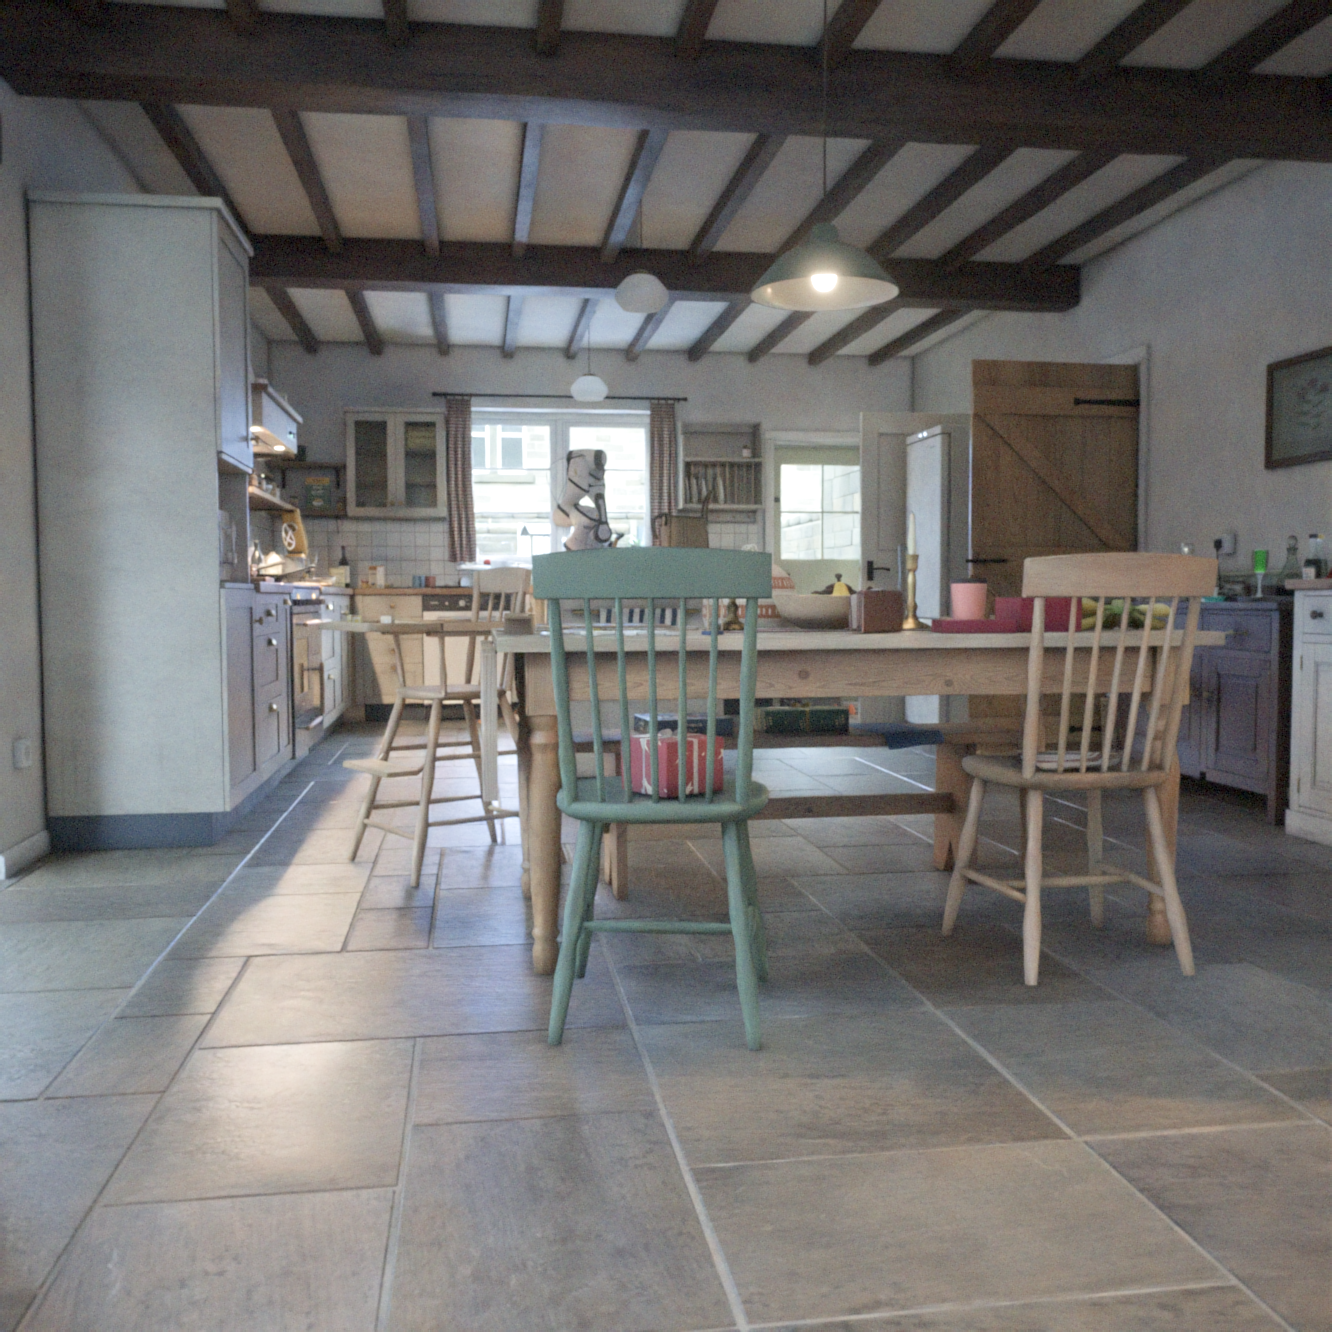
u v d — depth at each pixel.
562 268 6.633
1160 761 2.870
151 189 5.700
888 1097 2.149
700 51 4.180
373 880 3.812
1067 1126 2.035
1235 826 4.654
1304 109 4.508
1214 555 5.804
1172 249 6.122
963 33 4.147
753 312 8.204
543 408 9.339
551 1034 2.402
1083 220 6.218
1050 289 7.035
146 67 3.932
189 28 3.943
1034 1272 1.591
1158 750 3.045
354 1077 2.246
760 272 6.790
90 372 4.196
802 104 4.244
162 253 4.209
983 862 4.040
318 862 4.075
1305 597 4.397
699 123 4.342
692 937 3.162
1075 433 6.395
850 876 3.844
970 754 3.728
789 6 3.953
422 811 3.765
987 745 6.399
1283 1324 1.482
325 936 3.182
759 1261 1.620
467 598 8.726
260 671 5.030
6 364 3.959
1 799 3.875
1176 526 6.115
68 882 3.800
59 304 4.170
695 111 4.231
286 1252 1.646
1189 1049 2.370
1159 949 3.041
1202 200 5.867
